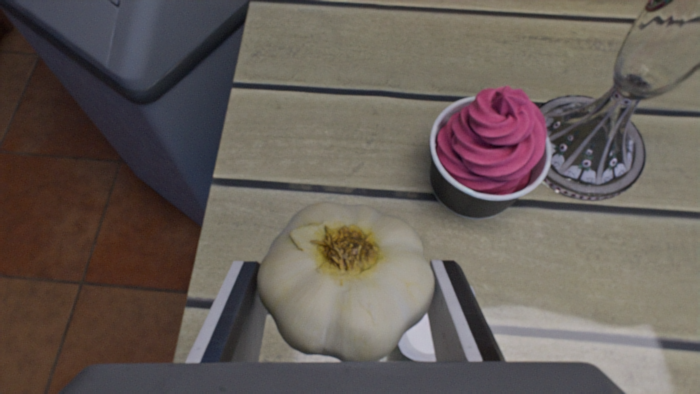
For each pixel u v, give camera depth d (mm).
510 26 539
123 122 854
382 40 531
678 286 421
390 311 130
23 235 1244
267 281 134
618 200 454
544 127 385
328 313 128
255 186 459
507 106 354
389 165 469
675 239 438
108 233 1247
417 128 486
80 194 1291
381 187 459
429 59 521
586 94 502
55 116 1390
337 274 133
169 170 921
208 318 124
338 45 529
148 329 1149
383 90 504
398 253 140
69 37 661
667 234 440
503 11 548
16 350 1130
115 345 1134
